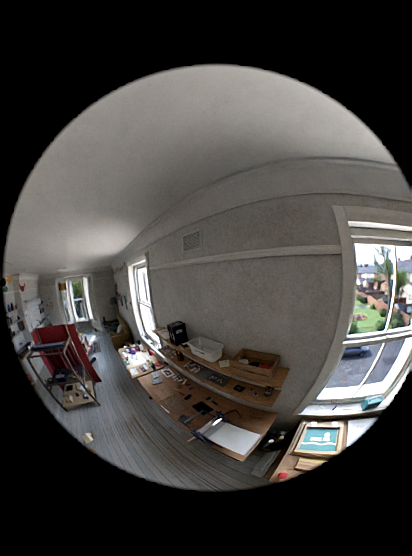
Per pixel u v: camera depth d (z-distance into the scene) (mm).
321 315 559
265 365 710
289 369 661
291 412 571
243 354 894
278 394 653
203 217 1020
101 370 1738
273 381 593
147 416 969
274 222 697
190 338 1320
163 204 956
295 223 616
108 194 511
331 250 482
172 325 1226
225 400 1031
